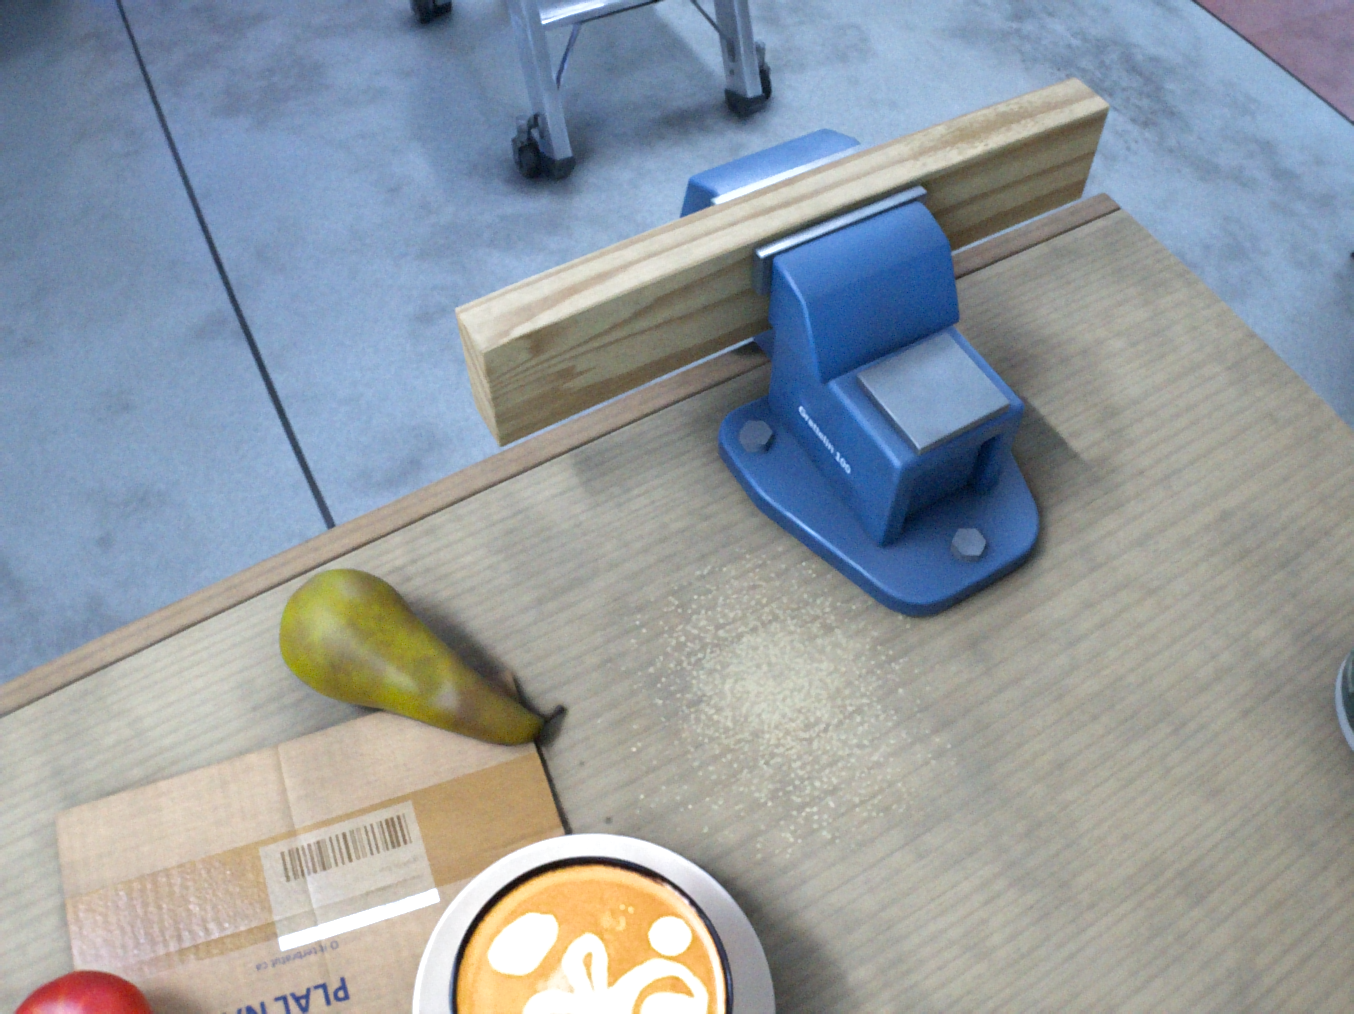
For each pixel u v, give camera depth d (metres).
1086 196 2.095
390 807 0.520
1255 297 1.960
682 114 2.202
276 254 1.978
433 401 1.792
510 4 1.902
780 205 0.561
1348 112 2.305
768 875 0.511
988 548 0.591
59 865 0.500
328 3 2.443
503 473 0.633
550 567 0.600
